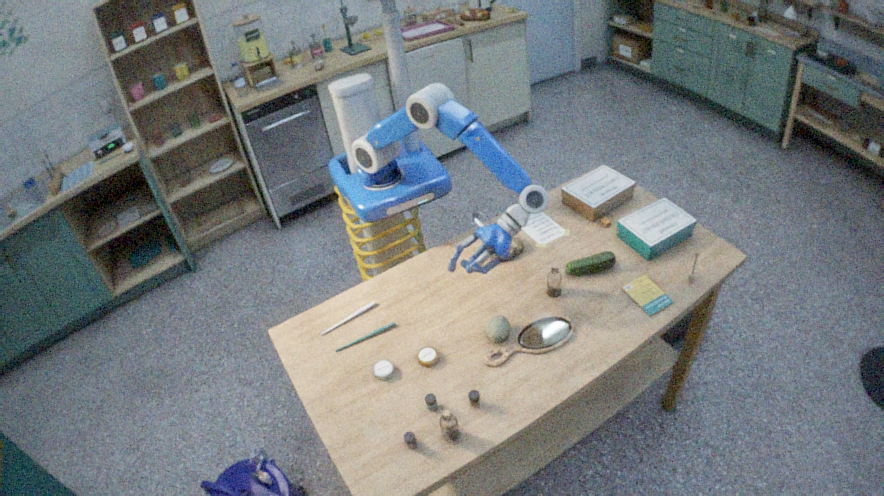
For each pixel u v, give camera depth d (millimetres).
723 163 3295
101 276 2654
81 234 2527
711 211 2916
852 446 1642
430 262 1552
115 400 2290
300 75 2826
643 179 3227
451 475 1051
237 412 2210
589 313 1335
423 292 1461
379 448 1106
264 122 2787
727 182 3123
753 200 2956
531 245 1560
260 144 2847
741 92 3509
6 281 2228
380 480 1045
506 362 1251
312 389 1245
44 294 2437
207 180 3018
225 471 1570
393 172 1619
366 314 1421
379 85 3081
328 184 3266
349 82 1509
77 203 2640
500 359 1245
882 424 1667
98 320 2777
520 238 1589
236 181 3433
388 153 1500
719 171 3225
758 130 3592
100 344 2614
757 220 2808
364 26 3343
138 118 2774
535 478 1856
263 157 2902
